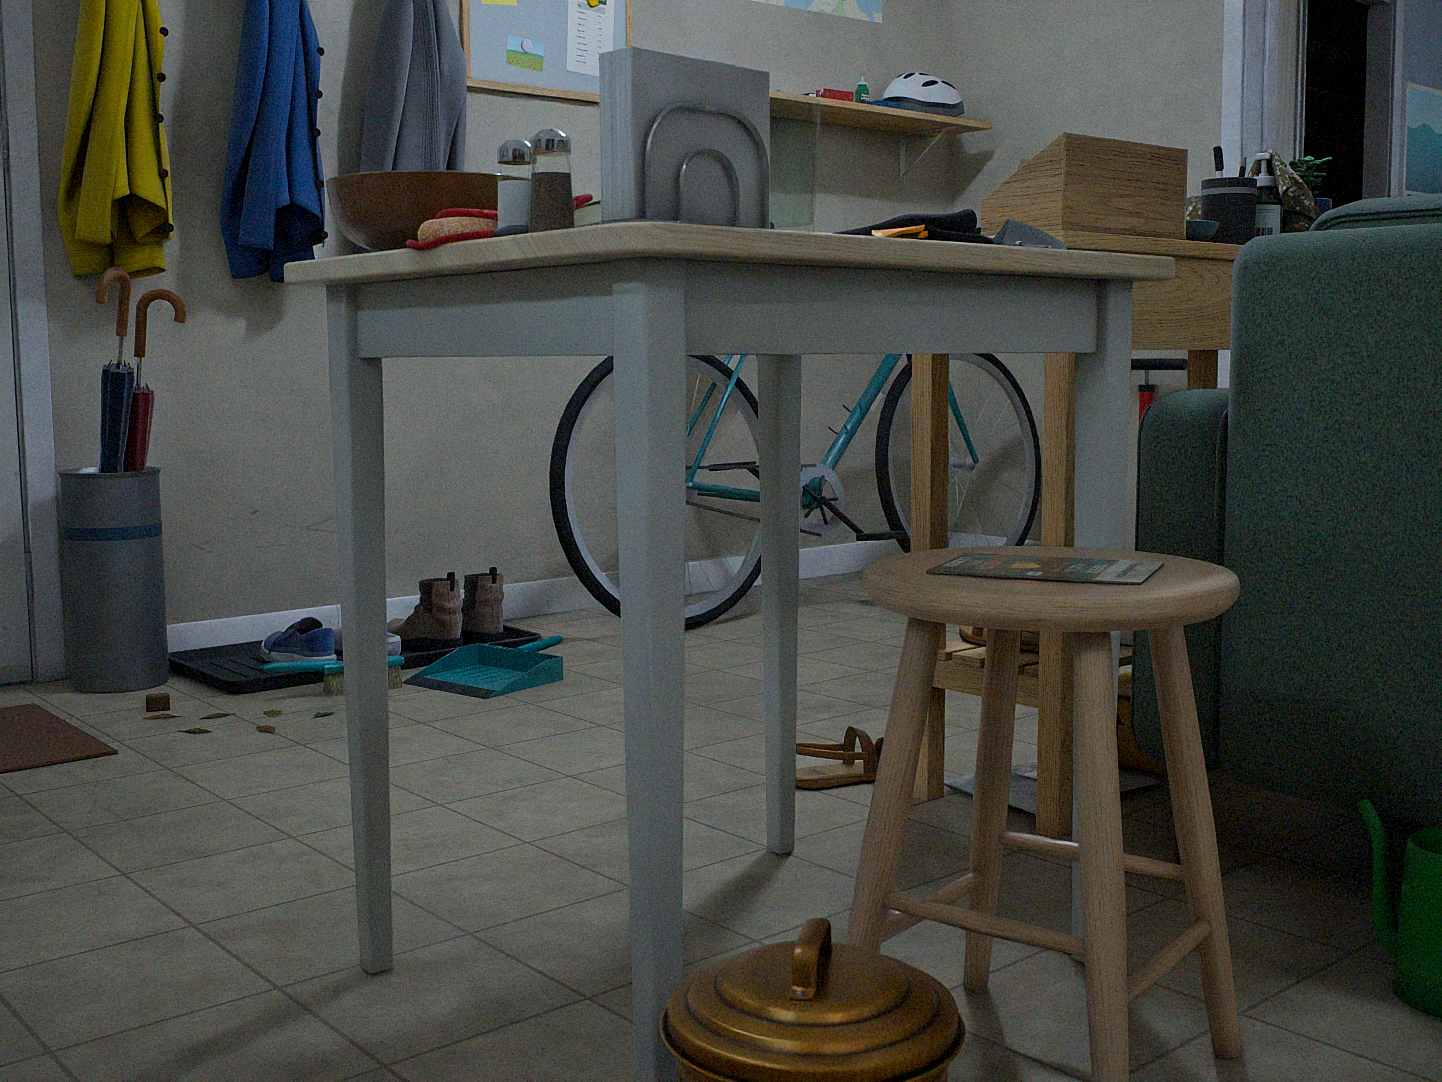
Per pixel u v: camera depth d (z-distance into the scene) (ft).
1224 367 13.166
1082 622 3.803
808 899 5.910
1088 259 4.636
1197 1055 4.553
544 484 12.467
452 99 10.996
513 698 9.437
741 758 7.996
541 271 4.097
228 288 10.595
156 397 10.330
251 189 10.169
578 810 7.095
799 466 6.279
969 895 4.966
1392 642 5.295
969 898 4.968
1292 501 5.541
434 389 11.728
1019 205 6.495
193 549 10.589
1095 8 13.911
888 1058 3.153
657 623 3.816
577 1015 4.876
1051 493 6.489
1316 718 5.544
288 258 10.557
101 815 7.039
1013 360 14.970
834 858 6.392
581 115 12.397
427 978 5.173
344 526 5.027
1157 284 6.772
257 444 10.832
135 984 5.122
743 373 13.775
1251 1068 4.463
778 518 6.239
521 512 12.344
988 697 4.733
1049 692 6.582
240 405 10.725
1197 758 4.379
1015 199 6.510
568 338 4.025
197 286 10.450
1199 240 7.096
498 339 4.286
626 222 3.564
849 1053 3.159
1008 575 4.147
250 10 10.056
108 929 5.621
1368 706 5.379
